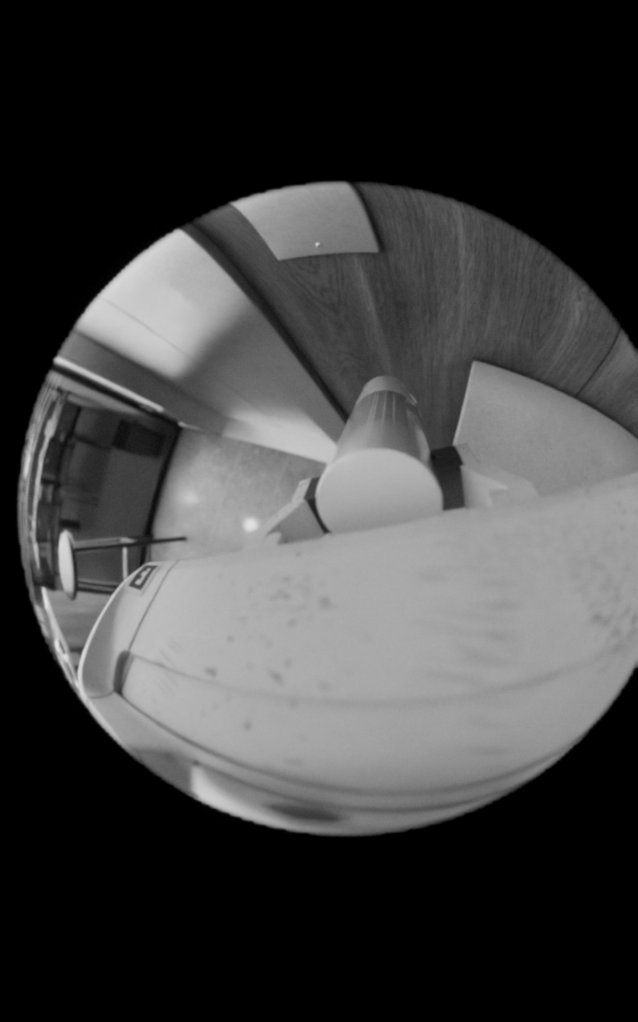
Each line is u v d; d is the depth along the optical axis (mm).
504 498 63
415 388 340
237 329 281
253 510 1309
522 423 210
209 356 627
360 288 187
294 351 321
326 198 78
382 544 56
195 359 664
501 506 53
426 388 329
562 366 170
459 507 93
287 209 92
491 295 140
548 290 101
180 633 54
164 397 1002
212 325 455
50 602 633
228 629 51
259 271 181
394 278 163
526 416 209
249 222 108
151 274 243
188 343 558
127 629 60
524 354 186
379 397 115
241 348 334
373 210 91
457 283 144
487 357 218
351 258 151
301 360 343
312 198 78
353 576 52
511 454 211
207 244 126
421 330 221
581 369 156
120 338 526
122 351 640
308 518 100
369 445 72
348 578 52
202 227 98
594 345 117
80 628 712
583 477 188
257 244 141
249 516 1312
